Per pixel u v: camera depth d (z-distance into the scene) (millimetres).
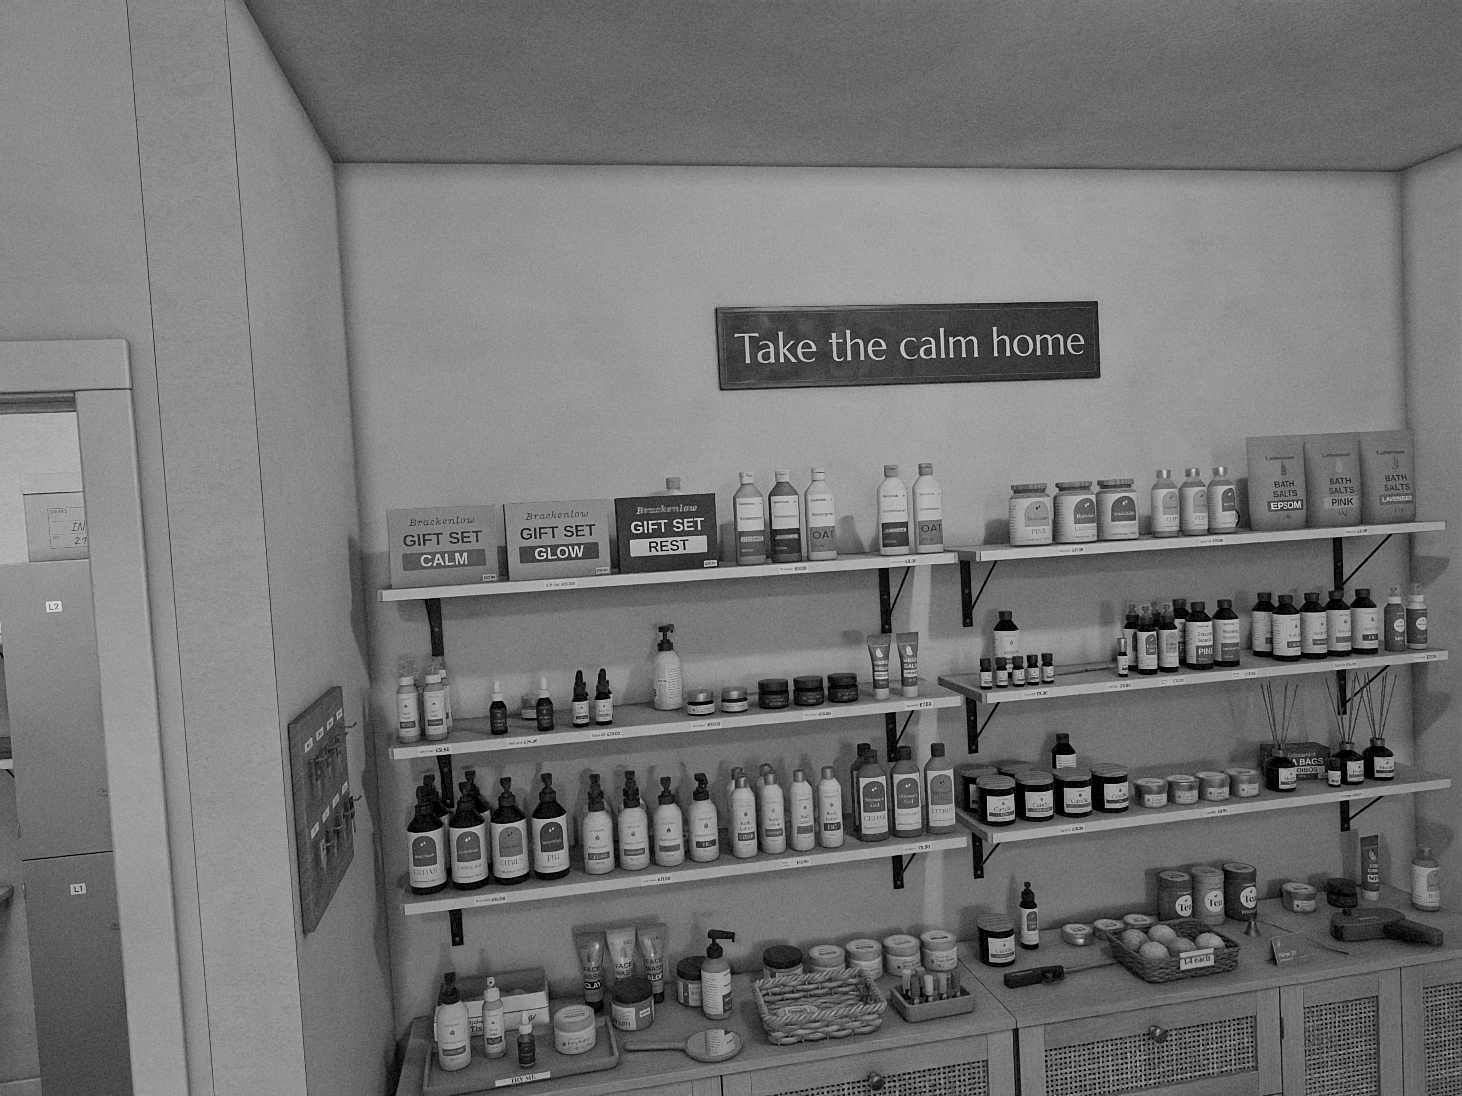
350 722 1898
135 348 1343
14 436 3308
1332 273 2548
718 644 2289
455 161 2133
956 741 2405
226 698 1380
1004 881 2441
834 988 2153
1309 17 1679
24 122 1309
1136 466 2466
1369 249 2565
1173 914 2406
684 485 2262
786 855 2101
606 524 2026
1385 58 1863
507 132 1989
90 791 2989
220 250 1358
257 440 1375
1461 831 2519
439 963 2200
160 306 1347
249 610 1381
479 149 2072
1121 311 2444
